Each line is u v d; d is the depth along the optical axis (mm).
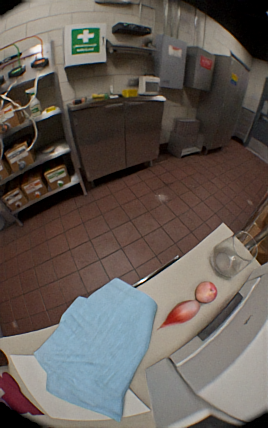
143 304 211
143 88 971
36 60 395
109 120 1008
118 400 74
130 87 1109
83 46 487
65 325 189
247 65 1242
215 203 1430
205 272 283
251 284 207
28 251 978
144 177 1650
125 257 1037
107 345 156
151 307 210
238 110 1619
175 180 1640
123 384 100
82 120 882
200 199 1462
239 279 264
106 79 927
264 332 72
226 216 1319
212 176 1752
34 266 903
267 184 1801
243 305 166
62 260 976
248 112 2188
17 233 1077
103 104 865
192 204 1405
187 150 2034
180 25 541
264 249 474
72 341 164
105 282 903
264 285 160
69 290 832
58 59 536
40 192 1061
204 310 227
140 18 408
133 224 1235
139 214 1303
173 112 1630
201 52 806
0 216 1048
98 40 489
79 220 1232
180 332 199
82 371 118
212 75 1175
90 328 187
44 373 88
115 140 1187
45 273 884
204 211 1352
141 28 477
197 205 1399
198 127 1882
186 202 1419
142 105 1047
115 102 899
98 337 173
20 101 592
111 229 1191
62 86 768
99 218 1257
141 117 1141
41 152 972
